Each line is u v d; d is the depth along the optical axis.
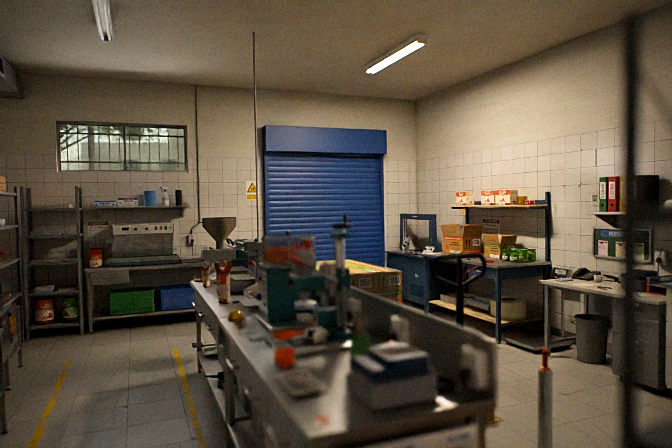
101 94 6.448
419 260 7.062
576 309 5.293
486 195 6.211
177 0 4.047
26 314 5.821
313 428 1.529
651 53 4.440
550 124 5.545
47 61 5.652
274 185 7.303
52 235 5.935
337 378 1.964
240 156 7.137
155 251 6.574
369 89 7.334
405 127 8.107
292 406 1.698
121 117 6.545
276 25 4.653
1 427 3.417
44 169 6.236
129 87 6.568
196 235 6.945
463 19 4.581
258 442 2.819
